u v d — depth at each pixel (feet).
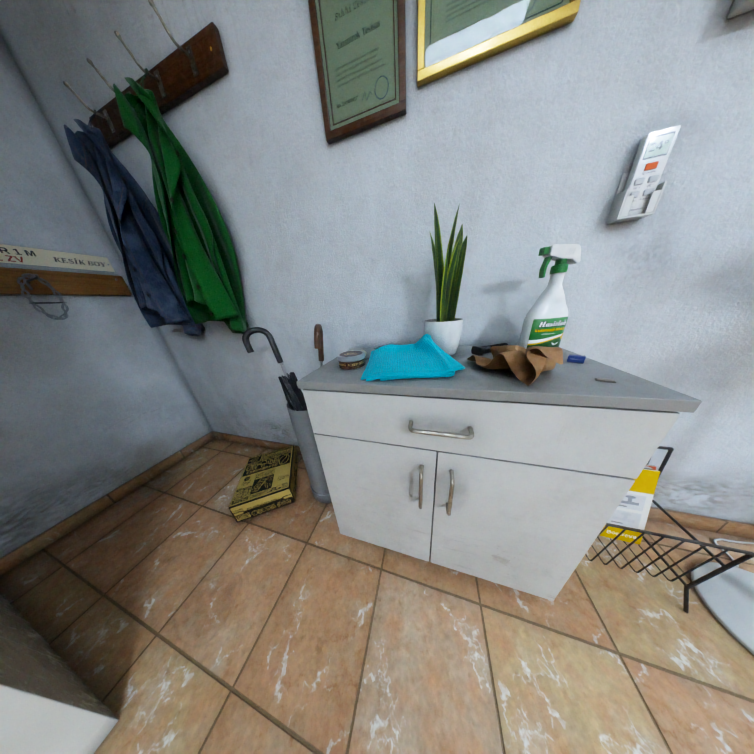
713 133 1.297
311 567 2.327
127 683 1.678
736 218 1.405
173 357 4.127
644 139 1.347
